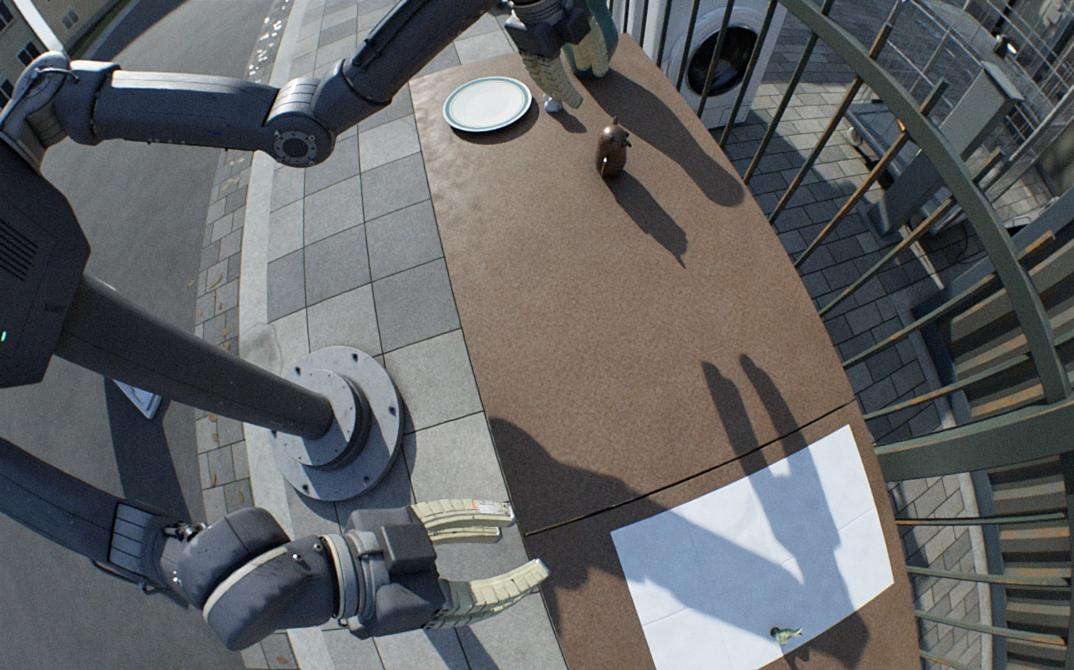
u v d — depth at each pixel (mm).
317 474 1249
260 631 186
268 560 195
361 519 280
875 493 525
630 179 727
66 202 300
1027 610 683
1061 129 679
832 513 523
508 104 802
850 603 470
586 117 786
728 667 460
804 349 610
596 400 601
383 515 295
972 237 1508
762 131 1716
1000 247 291
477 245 694
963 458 390
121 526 293
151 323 542
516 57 870
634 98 803
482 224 707
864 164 1654
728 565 513
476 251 690
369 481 1239
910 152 1476
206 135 376
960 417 1186
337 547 245
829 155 1668
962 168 313
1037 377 781
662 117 781
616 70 839
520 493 563
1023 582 259
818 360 603
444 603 261
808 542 512
